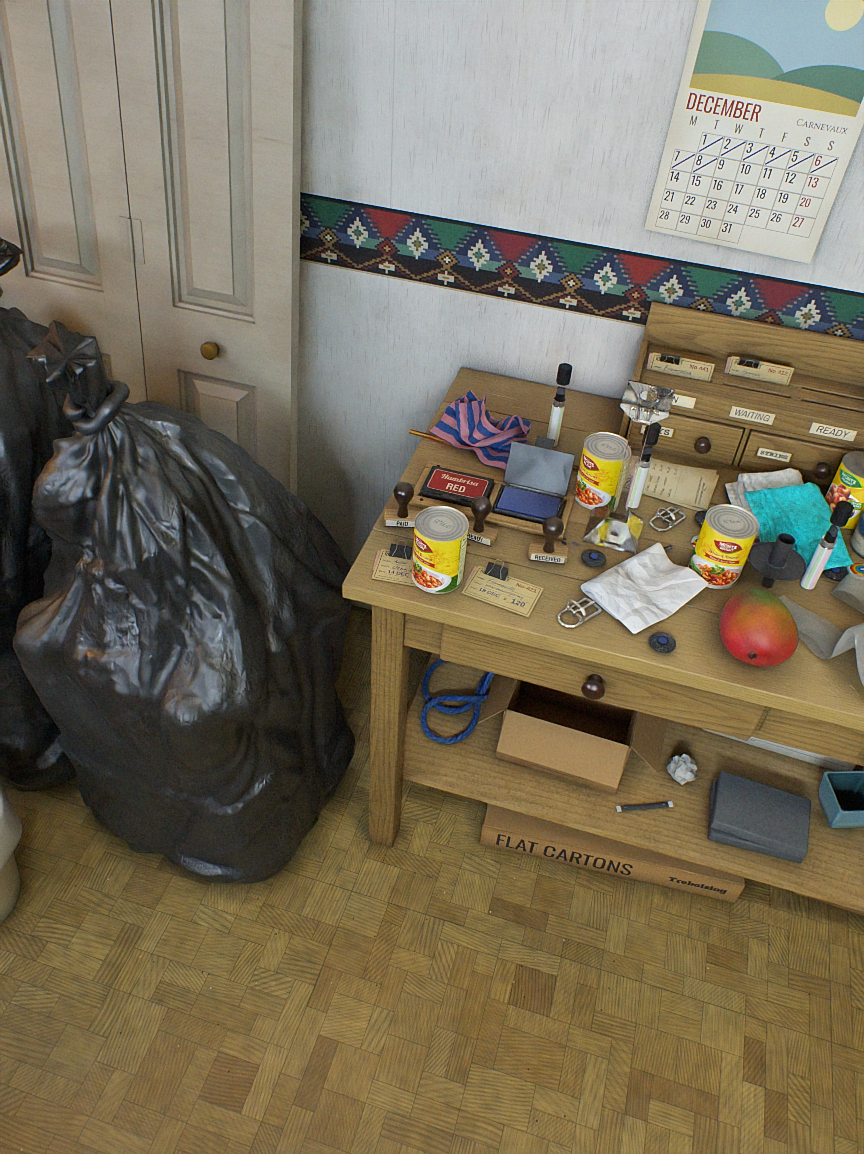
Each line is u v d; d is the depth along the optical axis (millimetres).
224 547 1349
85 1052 1516
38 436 1480
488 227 1565
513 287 1625
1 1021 1543
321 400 1917
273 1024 1566
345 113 1507
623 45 1327
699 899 1783
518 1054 1555
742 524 1295
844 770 1785
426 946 1682
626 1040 1582
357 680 2134
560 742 1644
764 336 1530
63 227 1618
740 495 1471
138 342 1704
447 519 1259
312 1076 1510
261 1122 1457
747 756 1809
